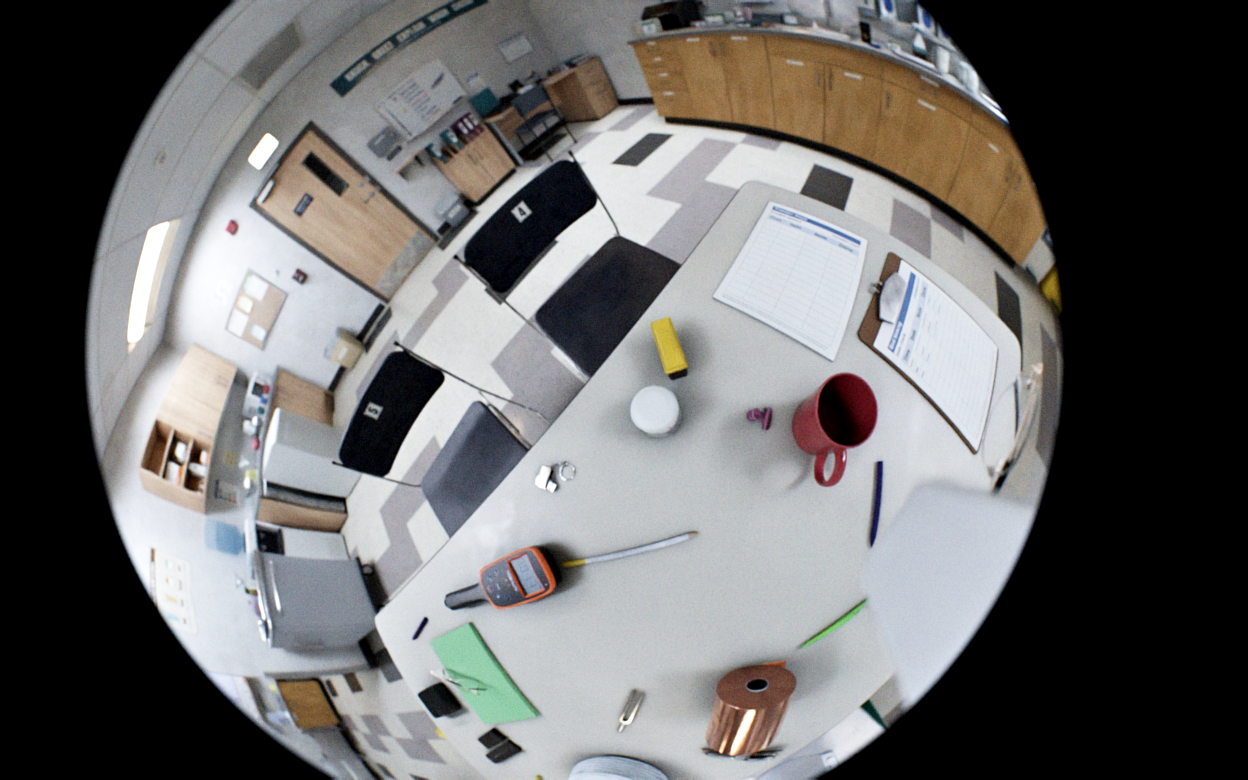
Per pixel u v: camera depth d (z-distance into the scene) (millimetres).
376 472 802
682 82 1478
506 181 2860
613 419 413
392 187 2314
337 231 2144
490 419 899
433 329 2146
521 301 1766
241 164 979
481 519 434
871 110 594
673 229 1465
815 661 118
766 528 254
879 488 189
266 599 492
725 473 310
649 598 275
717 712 108
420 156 2311
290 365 2356
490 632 324
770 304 364
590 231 1766
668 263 840
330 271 2301
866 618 113
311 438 1540
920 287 226
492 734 186
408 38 1338
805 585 192
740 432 323
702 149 1671
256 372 1941
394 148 2078
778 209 415
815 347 308
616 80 2326
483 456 855
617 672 228
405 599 417
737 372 356
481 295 2010
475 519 439
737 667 170
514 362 1572
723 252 441
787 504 254
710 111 1575
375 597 1289
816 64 642
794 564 214
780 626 178
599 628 276
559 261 1768
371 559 1458
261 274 1700
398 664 331
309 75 965
